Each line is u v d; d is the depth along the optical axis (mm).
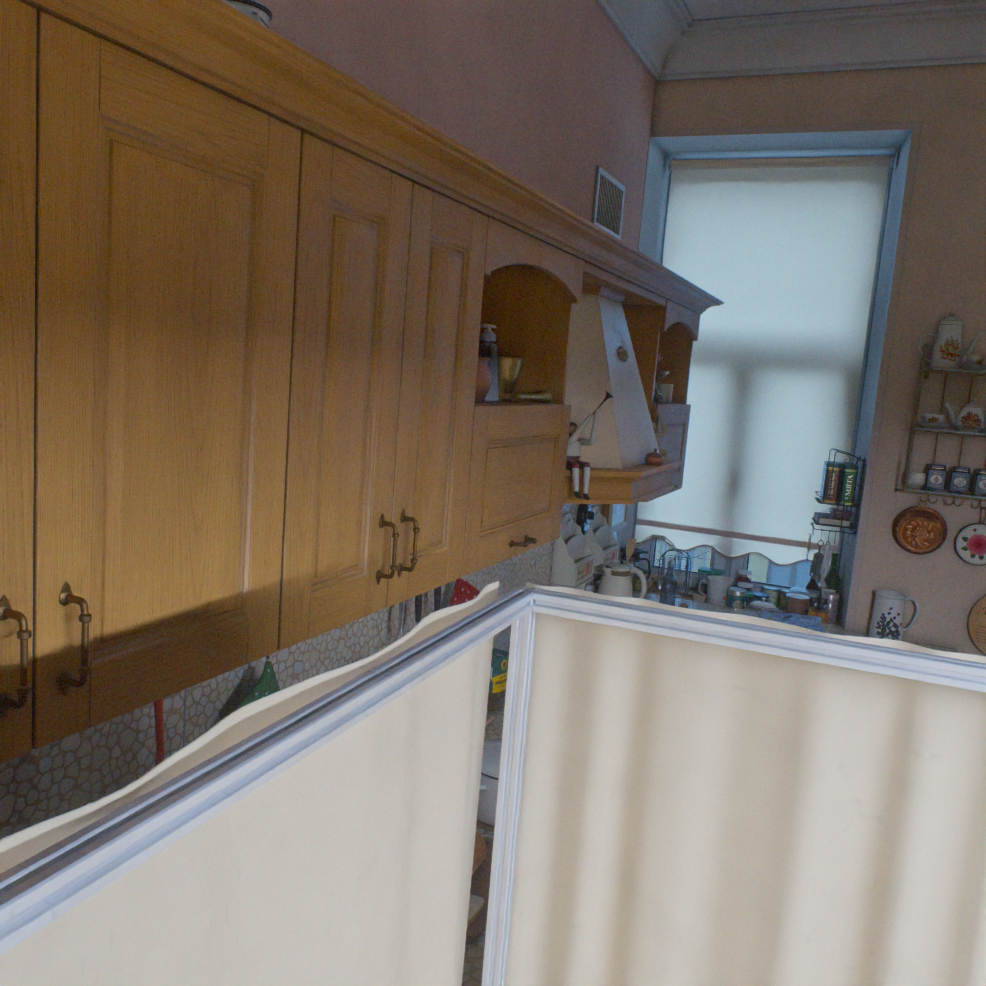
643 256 2481
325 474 1336
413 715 759
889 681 818
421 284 1518
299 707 594
